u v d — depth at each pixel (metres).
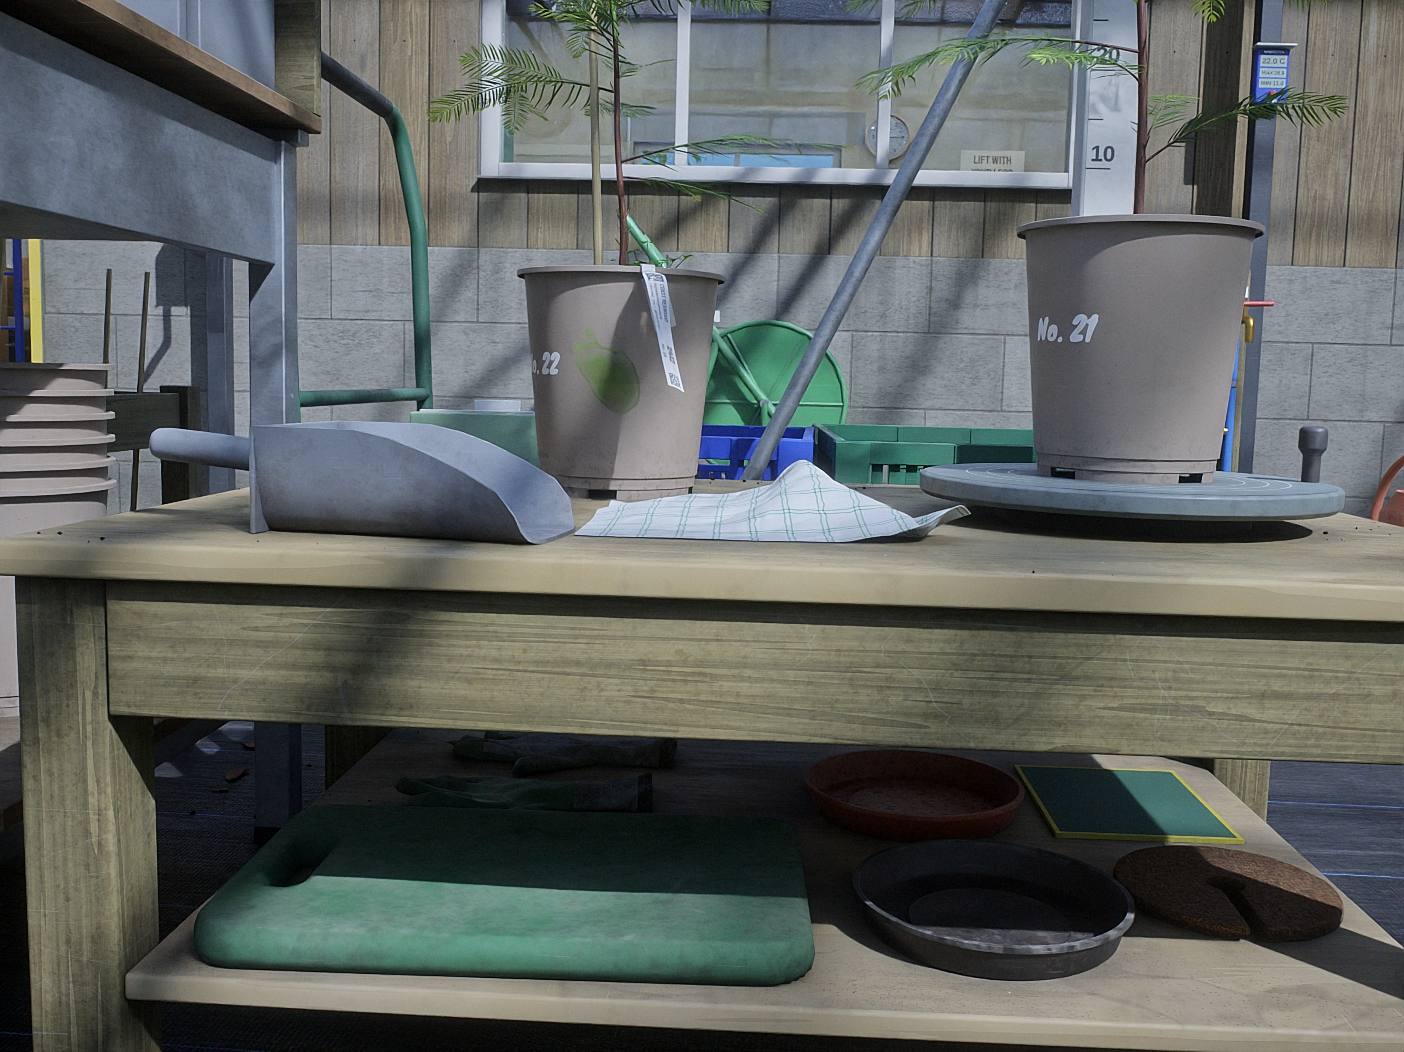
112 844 0.808
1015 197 3.759
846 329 3.824
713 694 0.773
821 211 3.791
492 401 1.987
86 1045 0.822
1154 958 0.884
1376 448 3.784
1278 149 3.708
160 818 1.496
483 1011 0.811
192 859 1.375
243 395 3.935
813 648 0.767
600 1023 0.809
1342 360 3.762
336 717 0.786
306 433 0.817
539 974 0.828
